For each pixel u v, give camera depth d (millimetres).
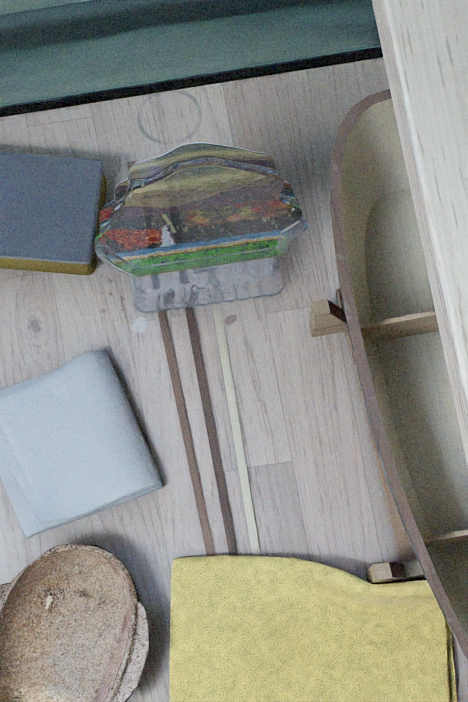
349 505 828
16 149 871
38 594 820
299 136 863
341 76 867
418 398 799
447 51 393
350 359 841
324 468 832
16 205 829
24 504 835
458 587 782
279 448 835
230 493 833
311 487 831
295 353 843
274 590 813
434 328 797
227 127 866
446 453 794
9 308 857
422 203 391
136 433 826
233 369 844
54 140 871
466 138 389
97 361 830
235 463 835
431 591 774
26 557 834
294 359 843
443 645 800
